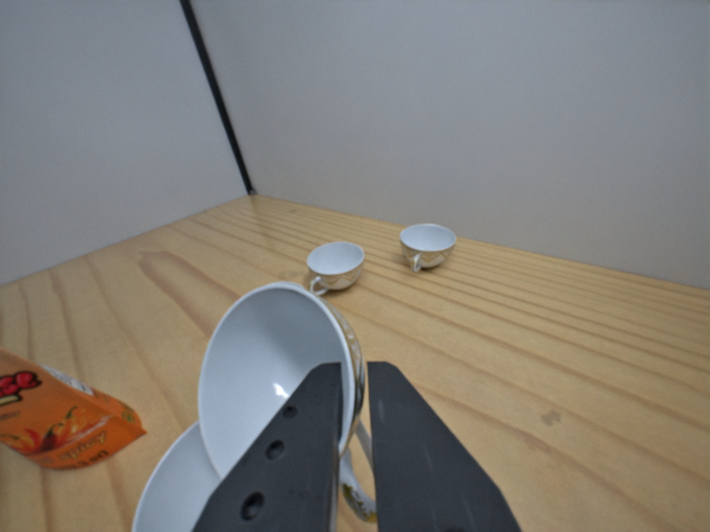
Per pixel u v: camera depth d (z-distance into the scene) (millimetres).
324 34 481
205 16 643
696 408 226
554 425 225
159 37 633
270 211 773
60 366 335
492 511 59
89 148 588
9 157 502
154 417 265
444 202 509
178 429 253
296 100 604
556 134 354
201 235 665
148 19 609
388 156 532
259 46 589
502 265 431
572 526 173
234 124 807
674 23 257
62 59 522
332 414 89
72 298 470
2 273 534
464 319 338
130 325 391
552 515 179
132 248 637
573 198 380
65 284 516
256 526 58
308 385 105
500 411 239
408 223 590
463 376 271
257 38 580
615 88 301
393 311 363
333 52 488
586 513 178
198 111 747
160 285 480
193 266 529
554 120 348
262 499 63
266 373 164
